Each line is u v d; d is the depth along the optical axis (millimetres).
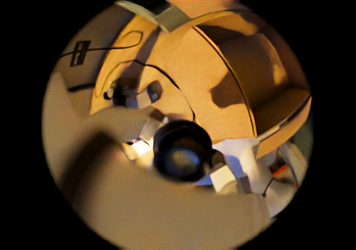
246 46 97
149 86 222
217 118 124
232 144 368
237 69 138
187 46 86
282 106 72
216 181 56
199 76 106
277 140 77
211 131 148
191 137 51
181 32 139
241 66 130
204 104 128
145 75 224
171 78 205
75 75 161
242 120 92
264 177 157
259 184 155
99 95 358
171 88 216
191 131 55
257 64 107
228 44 116
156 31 150
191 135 55
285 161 425
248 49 99
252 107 156
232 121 106
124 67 236
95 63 245
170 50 172
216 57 73
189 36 72
